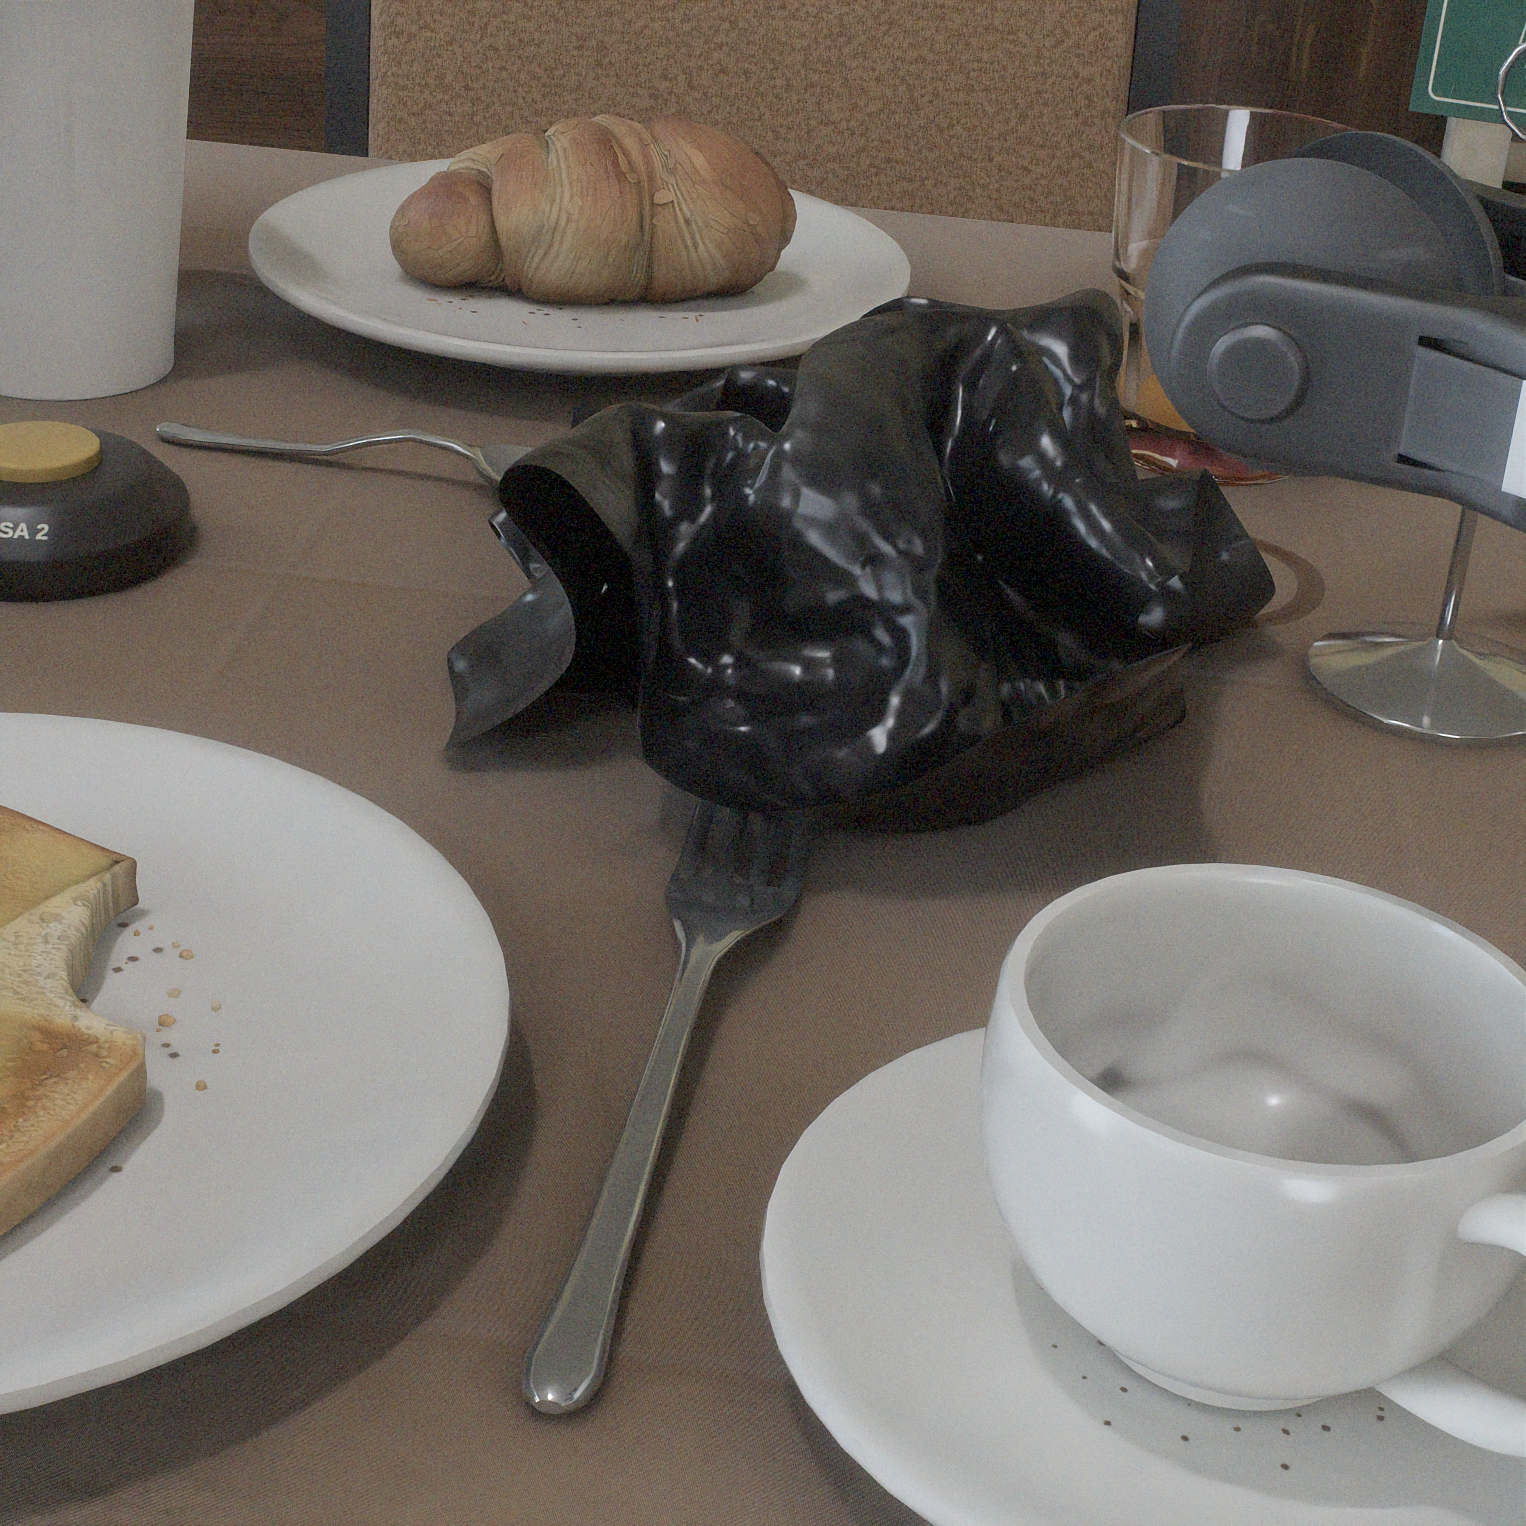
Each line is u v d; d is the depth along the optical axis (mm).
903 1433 352
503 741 556
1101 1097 342
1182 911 399
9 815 468
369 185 844
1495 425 294
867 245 821
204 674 575
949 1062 430
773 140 1239
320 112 2595
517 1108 441
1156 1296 344
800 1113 445
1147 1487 357
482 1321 393
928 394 561
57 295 696
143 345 719
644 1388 382
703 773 514
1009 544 563
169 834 487
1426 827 550
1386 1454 366
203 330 770
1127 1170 339
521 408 731
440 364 758
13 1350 353
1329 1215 332
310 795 488
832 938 495
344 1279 399
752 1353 391
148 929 461
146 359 722
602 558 550
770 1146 436
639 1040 461
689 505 557
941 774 496
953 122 1238
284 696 568
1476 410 295
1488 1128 384
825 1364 362
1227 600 600
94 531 601
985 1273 395
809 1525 360
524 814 529
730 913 482
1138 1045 406
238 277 815
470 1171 425
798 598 532
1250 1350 344
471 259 766
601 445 533
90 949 445
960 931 501
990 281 862
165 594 609
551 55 1225
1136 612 540
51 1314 366
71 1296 372
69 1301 370
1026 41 1227
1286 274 303
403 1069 420
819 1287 379
